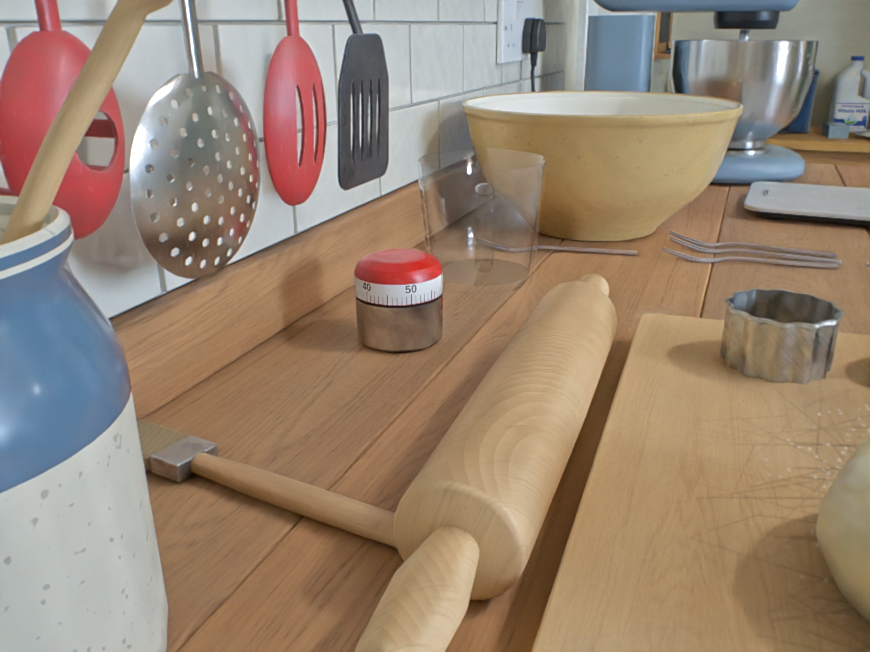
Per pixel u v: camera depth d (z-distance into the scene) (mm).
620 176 728
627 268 727
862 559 247
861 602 249
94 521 219
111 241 424
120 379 233
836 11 2696
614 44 1124
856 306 623
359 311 547
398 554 336
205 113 380
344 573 324
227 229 411
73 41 301
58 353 208
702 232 851
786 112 1085
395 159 754
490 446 313
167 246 376
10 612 200
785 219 905
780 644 254
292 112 440
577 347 422
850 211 861
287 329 588
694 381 444
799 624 262
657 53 2452
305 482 390
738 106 794
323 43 604
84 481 214
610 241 818
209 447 402
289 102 437
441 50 827
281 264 570
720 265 733
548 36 1230
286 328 590
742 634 258
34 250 201
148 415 459
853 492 264
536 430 336
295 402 473
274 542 345
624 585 282
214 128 386
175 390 476
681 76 1113
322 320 606
